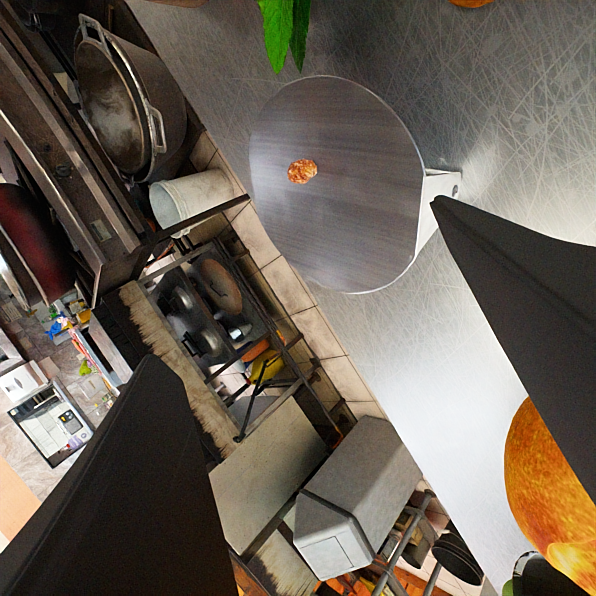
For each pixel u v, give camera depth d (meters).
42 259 1.304
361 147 0.178
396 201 0.182
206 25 0.280
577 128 0.162
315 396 2.034
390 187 0.180
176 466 0.073
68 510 0.051
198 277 2.262
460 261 0.059
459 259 0.059
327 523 1.489
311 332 2.018
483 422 0.306
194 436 0.082
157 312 1.666
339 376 2.060
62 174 1.162
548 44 0.154
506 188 0.198
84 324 2.075
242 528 1.688
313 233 0.236
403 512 2.066
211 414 1.684
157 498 0.065
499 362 0.264
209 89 0.319
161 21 0.313
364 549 1.517
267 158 0.227
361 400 2.037
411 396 0.356
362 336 0.359
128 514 0.059
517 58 0.163
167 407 0.078
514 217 0.204
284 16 0.184
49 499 0.055
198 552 0.068
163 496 0.067
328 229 0.225
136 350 1.561
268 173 0.234
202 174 1.722
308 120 0.191
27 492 2.862
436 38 0.181
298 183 0.221
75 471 0.057
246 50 0.268
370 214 0.197
